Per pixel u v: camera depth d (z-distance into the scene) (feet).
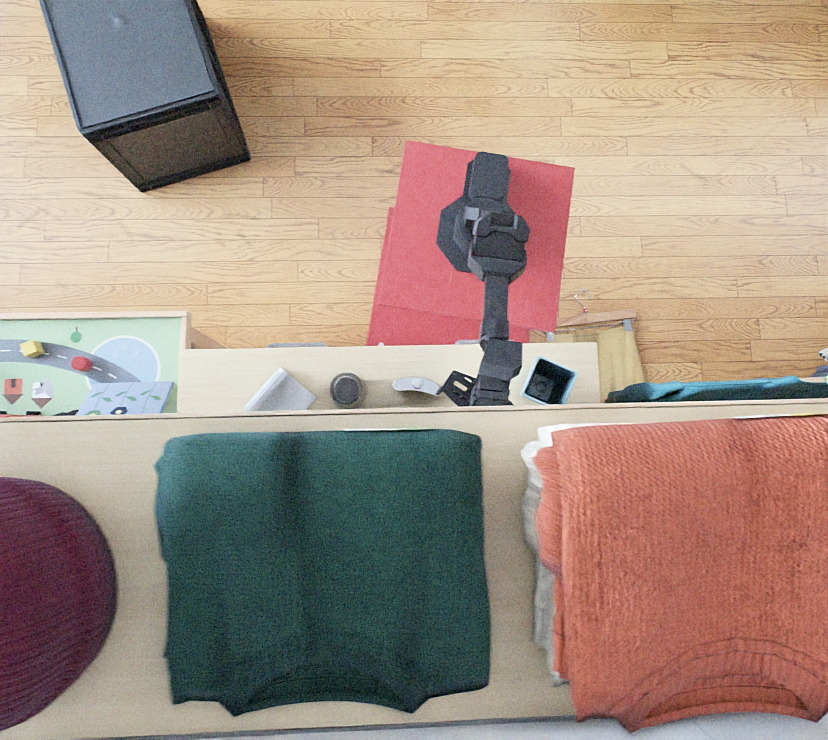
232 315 6.854
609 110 7.432
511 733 1.693
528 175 5.114
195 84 5.756
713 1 7.714
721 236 7.267
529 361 4.333
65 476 1.792
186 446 1.660
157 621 1.748
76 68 5.723
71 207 6.943
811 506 1.506
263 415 1.843
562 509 1.494
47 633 1.404
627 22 7.614
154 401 4.872
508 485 1.850
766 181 7.396
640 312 7.085
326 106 7.265
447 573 1.658
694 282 7.169
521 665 1.778
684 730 1.685
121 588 1.756
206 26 7.181
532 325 4.931
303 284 6.943
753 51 7.640
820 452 1.522
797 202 7.376
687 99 7.502
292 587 1.657
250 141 7.157
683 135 7.431
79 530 1.640
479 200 4.778
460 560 1.654
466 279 4.959
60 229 6.901
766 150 7.455
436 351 4.312
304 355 4.263
